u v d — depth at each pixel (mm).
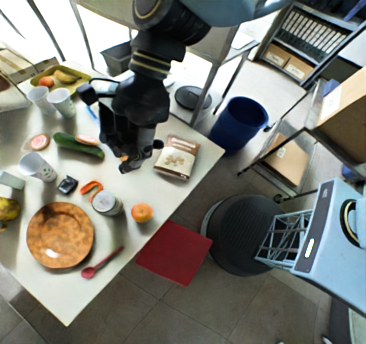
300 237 688
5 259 380
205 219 1142
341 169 1737
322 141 696
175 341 881
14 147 510
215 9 135
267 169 1225
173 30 172
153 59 196
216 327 947
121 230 474
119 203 428
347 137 641
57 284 381
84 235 437
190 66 1970
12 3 2044
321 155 1751
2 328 797
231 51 760
